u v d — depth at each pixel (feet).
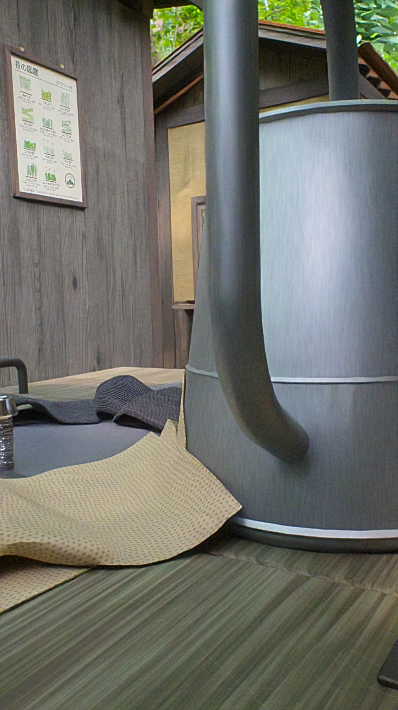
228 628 0.576
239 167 0.533
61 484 0.955
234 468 0.785
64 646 0.556
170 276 13.487
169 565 0.716
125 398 1.615
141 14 8.103
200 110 12.688
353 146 0.739
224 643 0.552
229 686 0.491
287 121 0.761
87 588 0.666
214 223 0.544
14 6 6.329
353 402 0.727
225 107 0.530
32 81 6.526
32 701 0.481
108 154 7.619
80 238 7.234
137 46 8.052
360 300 0.732
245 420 0.600
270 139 0.772
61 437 1.372
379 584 0.655
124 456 1.057
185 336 13.518
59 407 1.643
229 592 0.646
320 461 0.731
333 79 1.004
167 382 2.294
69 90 6.991
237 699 0.475
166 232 13.424
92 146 7.369
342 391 0.729
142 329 8.304
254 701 0.472
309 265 0.744
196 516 0.768
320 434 0.732
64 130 6.939
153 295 8.492
